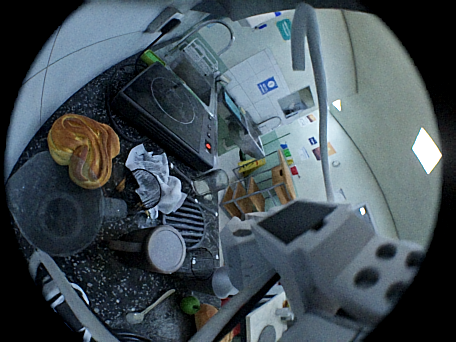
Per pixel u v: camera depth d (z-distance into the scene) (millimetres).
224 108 1636
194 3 332
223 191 2349
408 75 379
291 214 59
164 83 413
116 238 216
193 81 977
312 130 2795
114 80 313
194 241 359
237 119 1353
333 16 664
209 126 572
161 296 221
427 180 487
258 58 1164
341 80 1228
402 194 942
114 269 185
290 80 1334
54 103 142
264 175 3026
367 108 1246
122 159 288
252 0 128
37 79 63
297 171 2534
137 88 305
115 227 224
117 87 320
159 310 205
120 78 334
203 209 465
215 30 946
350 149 2108
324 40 906
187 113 469
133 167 283
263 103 1582
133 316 155
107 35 148
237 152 3581
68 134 155
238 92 1474
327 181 73
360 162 1902
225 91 1381
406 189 852
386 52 472
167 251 204
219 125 1838
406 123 643
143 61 448
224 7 351
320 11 666
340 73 1161
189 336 210
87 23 76
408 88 447
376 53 595
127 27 184
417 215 645
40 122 123
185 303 235
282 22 846
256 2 124
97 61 200
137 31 245
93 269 153
